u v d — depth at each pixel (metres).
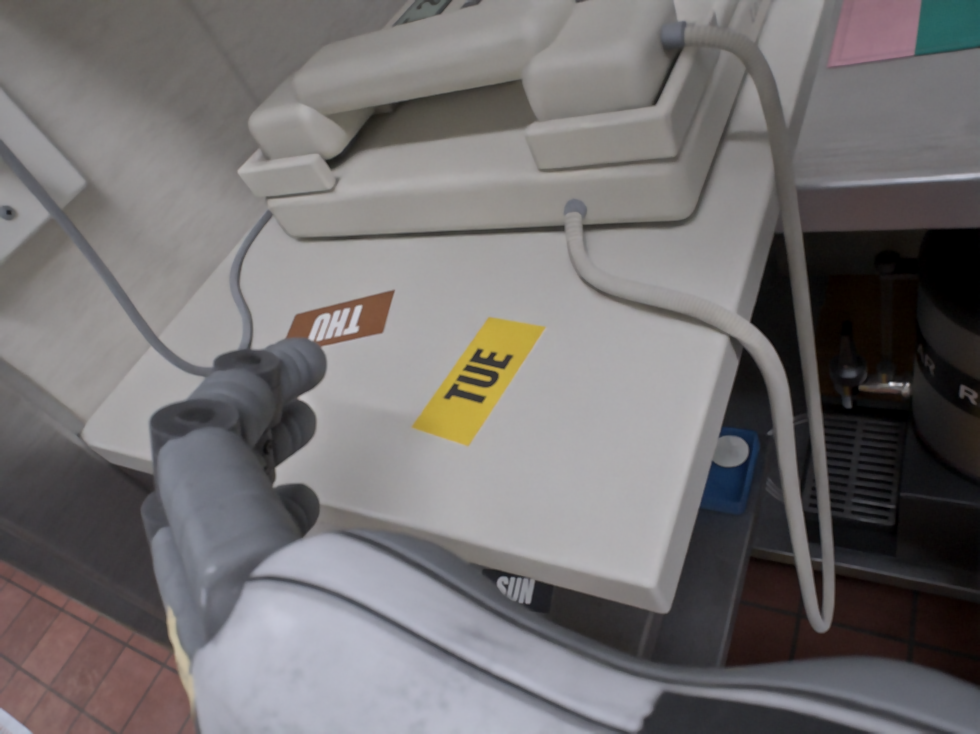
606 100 0.218
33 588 1.855
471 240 0.284
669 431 0.186
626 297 0.215
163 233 0.338
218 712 0.081
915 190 0.407
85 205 0.306
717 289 0.213
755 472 0.606
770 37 0.297
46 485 0.287
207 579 0.091
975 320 0.575
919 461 0.765
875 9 0.532
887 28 0.509
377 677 0.071
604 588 0.174
